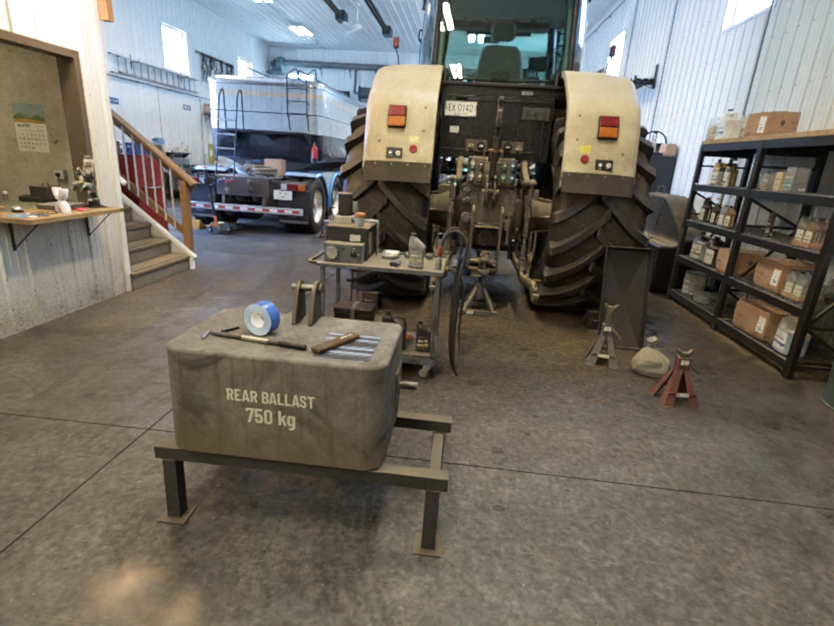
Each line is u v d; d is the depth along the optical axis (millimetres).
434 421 2342
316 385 1832
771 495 2533
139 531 2039
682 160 7721
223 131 9671
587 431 3025
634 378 3846
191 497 2249
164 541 1995
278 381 1844
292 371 1825
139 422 2821
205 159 16018
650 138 9162
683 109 7842
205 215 9263
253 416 1901
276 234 9341
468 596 1829
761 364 4310
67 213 4043
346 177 4709
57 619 1655
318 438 1899
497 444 2822
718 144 5428
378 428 1893
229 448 1957
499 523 2206
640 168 4436
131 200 6333
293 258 7355
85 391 3129
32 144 4767
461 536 2115
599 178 4215
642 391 3627
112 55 11577
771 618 1829
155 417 2882
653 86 9144
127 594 1757
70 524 2056
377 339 2070
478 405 3259
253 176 9077
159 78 13356
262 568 1894
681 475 2647
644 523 2268
